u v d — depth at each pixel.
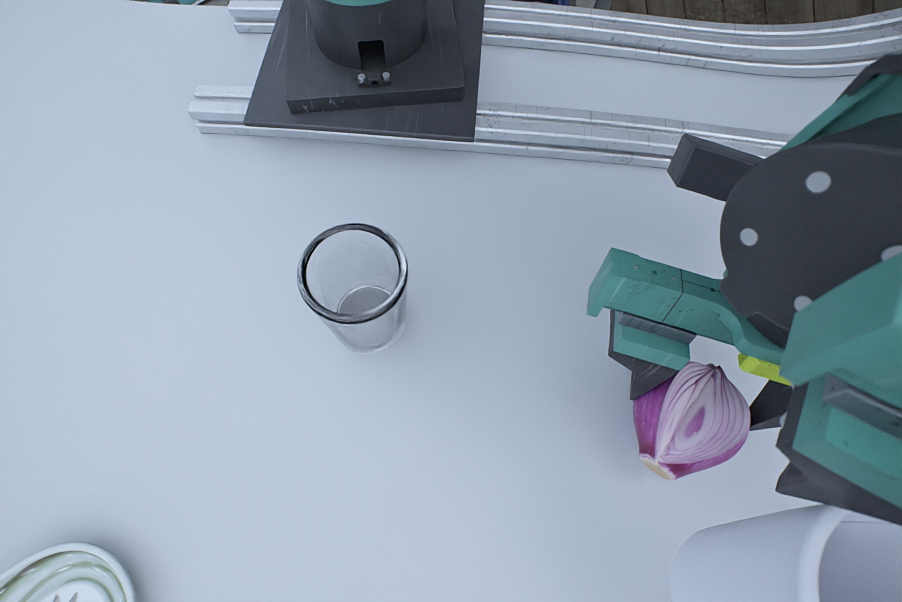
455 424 0.351
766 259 0.162
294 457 0.343
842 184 0.136
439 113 0.400
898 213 0.130
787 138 0.403
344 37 0.368
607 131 0.402
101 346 0.369
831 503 0.153
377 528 0.328
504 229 0.405
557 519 0.330
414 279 0.389
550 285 0.388
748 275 0.170
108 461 0.341
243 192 0.416
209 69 0.464
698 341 0.373
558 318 0.379
